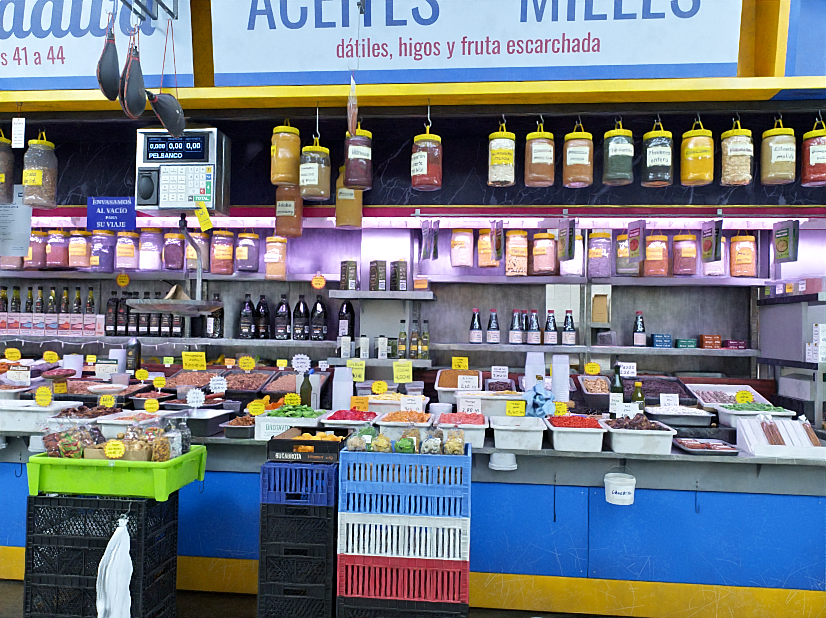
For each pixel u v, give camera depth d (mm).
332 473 2571
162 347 4600
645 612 3059
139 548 2592
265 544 2598
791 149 2859
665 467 3051
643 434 2952
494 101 2992
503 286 4376
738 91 2814
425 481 2464
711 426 3319
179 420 3177
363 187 3115
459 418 3100
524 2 2808
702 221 3563
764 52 2871
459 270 4396
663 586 3054
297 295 4513
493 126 3358
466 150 3575
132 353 3979
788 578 3001
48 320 4377
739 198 3428
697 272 4244
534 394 3336
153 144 3147
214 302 3094
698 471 3037
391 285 3847
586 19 2794
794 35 2738
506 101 2989
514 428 2994
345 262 3832
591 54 2813
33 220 3948
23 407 3231
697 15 2748
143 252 4015
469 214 3484
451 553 2448
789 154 2856
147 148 3150
